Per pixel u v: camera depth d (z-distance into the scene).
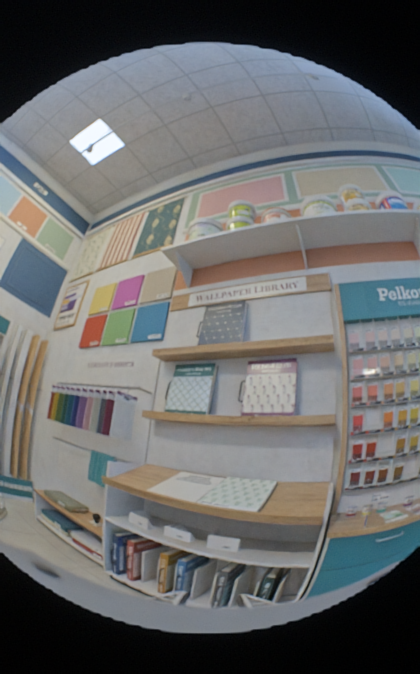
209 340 1.813
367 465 1.138
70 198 3.388
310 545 1.013
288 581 0.971
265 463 1.422
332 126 1.959
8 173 2.215
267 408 1.460
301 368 1.559
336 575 0.627
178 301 2.199
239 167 2.739
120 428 1.763
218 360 1.838
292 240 1.825
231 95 1.859
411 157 1.674
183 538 1.137
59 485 2.062
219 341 1.773
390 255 1.536
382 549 0.587
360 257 1.650
